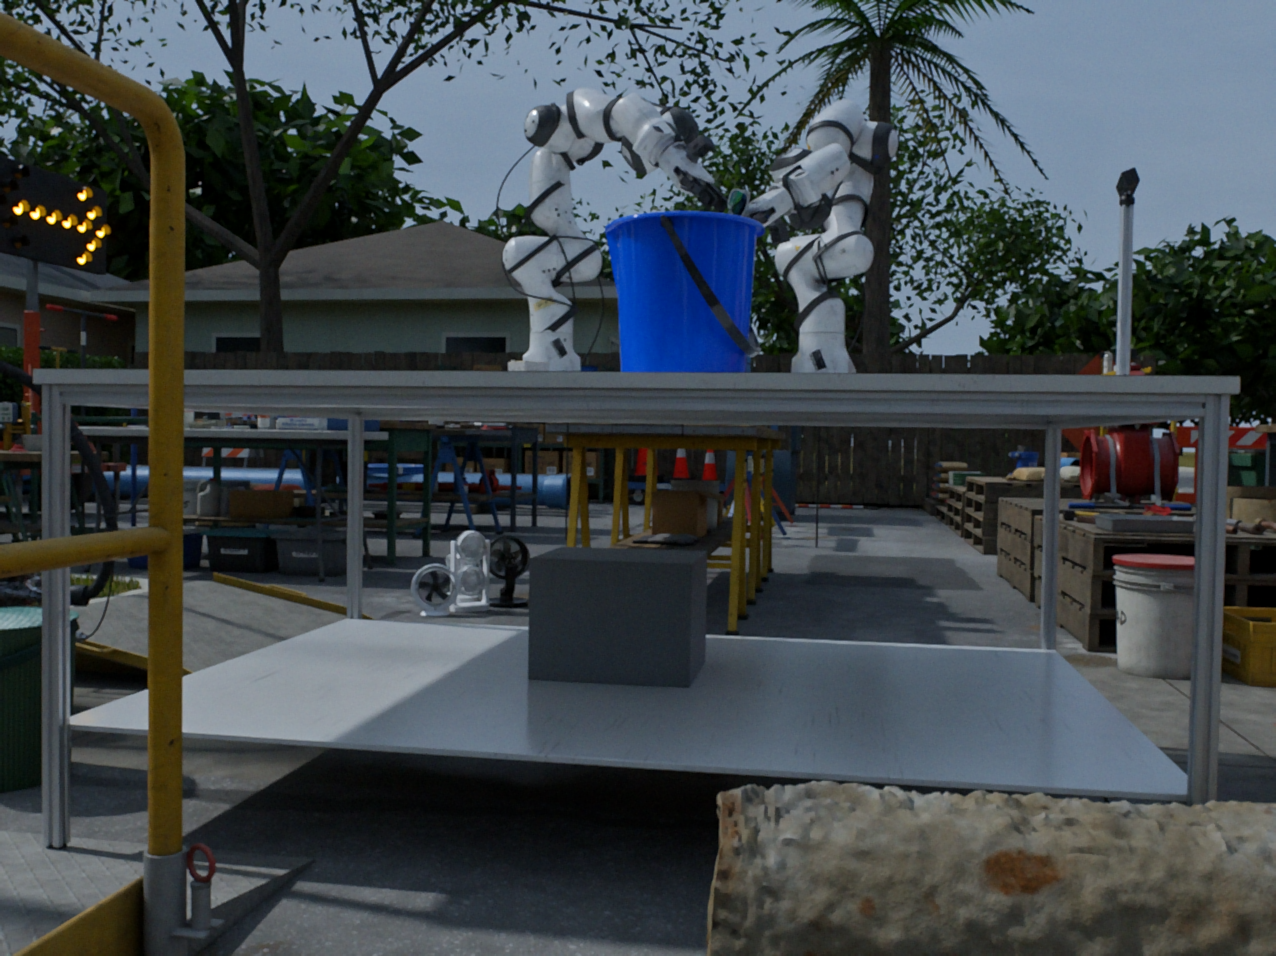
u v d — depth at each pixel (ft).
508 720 6.778
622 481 18.055
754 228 6.416
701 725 6.734
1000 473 43.306
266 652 8.765
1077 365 42.733
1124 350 6.956
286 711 6.900
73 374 6.305
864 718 6.969
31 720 7.695
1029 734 6.636
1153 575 12.031
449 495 28.131
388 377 5.998
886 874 4.312
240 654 11.832
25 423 21.491
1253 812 4.476
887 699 7.500
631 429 14.193
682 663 7.757
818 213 8.598
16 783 7.645
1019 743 6.430
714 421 9.854
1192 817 4.495
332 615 14.330
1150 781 5.724
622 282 6.411
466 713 6.932
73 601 9.559
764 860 4.411
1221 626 5.371
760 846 4.445
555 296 9.581
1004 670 8.533
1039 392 5.488
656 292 6.222
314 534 19.840
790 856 4.409
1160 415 5.395
